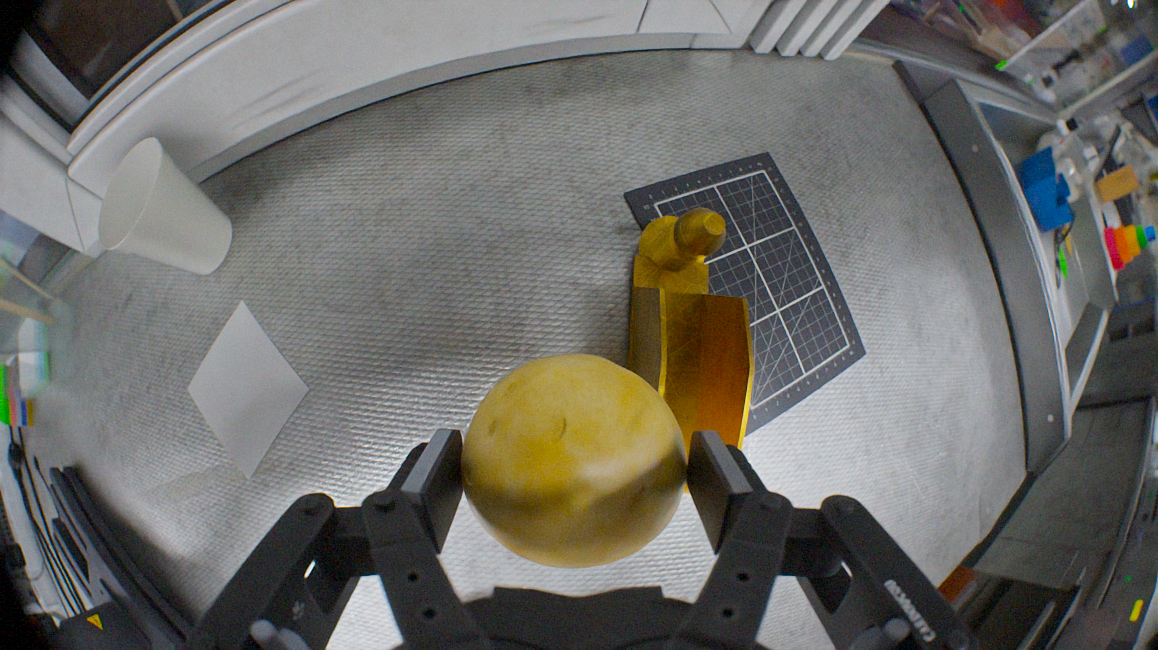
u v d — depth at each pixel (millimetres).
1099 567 383
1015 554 832
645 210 273
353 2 147
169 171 136
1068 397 265
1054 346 277
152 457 177
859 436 275
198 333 207
